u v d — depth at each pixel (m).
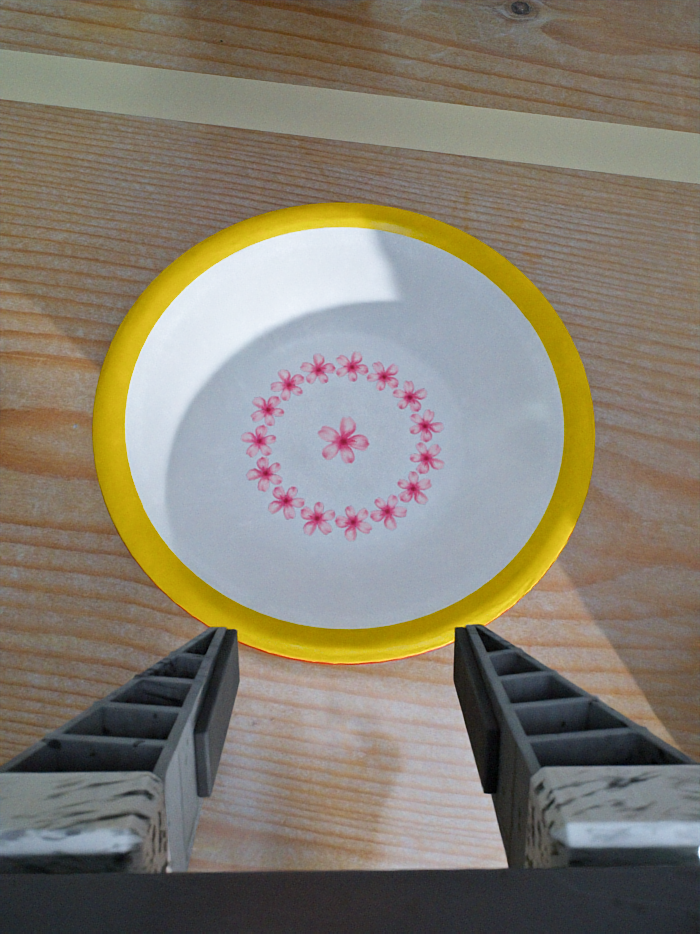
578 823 0.076
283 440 0.359
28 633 0.329
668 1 0.480
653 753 0.096
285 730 0.319
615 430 0.373
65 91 0.437
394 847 0.305
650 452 0.370
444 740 0.320
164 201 0.412
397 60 0.454
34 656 0.326
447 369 0.370
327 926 0.062
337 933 0.061
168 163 0.421
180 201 0.413
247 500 0.348
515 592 0.294
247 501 0.347
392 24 0.465
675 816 0.077
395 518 0.347
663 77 0.457
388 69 0.452
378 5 0.470
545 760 0.097
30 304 0.387
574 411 0.323
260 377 0.370
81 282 0.392
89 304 0.388
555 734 0.098
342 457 0.357
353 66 0.451
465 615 0.290
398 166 0.426
